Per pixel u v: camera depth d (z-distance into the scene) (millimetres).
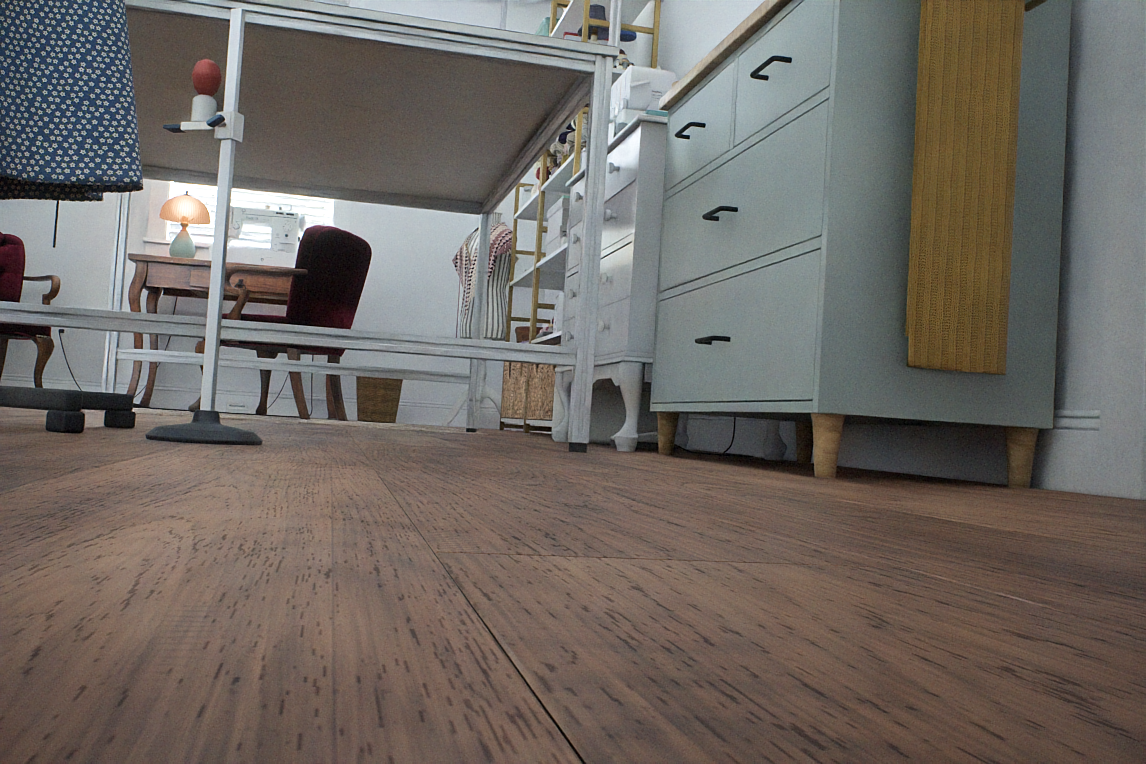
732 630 312
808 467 2152
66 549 389
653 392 2458
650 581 402
